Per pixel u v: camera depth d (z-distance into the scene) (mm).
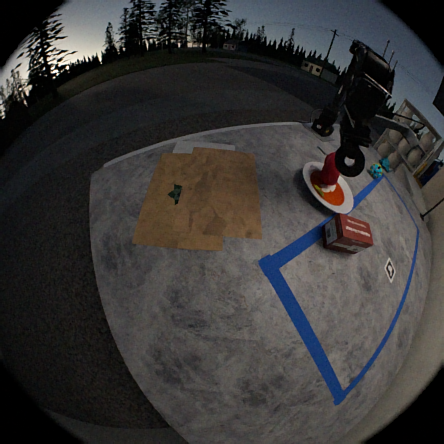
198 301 282
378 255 366
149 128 1802
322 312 280
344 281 320
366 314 268
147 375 183
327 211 429
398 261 358
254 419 137
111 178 411
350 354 212
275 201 423
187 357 220
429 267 345
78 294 766
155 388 169
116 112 2125
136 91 2786
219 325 261
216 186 423
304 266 336
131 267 297
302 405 149
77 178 1290
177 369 203
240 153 509
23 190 1099
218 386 190
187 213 373
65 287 757
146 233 339
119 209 362
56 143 1672
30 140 1906
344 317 270
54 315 602
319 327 261
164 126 1836
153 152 480
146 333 233
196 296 286
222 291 296
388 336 214
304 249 358
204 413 146
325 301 294
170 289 287
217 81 3332
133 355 202
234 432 112
